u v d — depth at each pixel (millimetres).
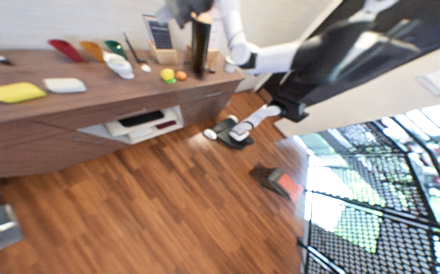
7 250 724
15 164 580
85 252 820
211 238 1093
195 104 901
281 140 1936
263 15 803
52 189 884
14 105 374
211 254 1047
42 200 847
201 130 1510
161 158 1221
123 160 1105
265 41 1073
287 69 344
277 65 341
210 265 1015
